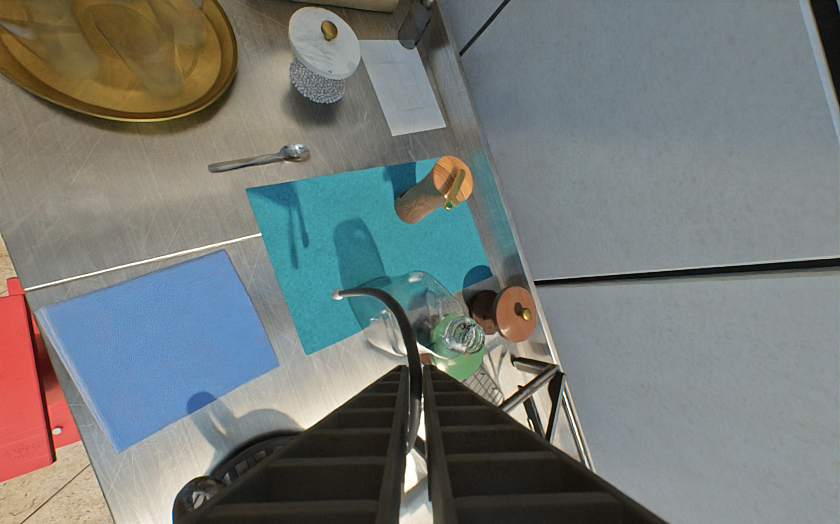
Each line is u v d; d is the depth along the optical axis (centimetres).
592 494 5.4
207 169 39.2
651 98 38.5
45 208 31.8
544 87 49.7
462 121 56.6
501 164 62.1
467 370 44.4
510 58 53.3
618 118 42.2
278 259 41.6
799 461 37.2
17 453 36.3
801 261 33.4
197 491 29.6
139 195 35.6
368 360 46.1
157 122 37.4
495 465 6.5
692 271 42.0
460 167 40.3
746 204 34.3
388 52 55.0
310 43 39.2
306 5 48.7
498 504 5.1
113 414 31.8
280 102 44.8
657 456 52.7
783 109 30.1
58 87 33.4
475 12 56.4
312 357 42.4
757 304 36.0
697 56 34.0
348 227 46.9
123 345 32.9
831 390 33.1
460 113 56.4
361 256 47.1
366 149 50.4
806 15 27.5
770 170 32.0
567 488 6.4
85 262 32.7
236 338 37.9
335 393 43.2
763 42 29.9
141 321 33.8
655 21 36.0
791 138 30.2
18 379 37.1
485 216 59.1
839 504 35.3
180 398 34.6
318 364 42.6
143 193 35.8
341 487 6.4
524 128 55.1
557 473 6.5
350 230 46.9
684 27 34.2
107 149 34.8
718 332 40.1
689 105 35.8
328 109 48.2
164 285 35.2
